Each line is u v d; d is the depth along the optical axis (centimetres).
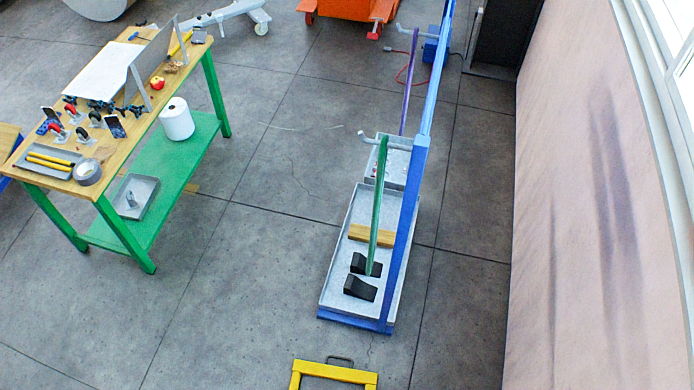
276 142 300.6
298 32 381.6
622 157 132.6
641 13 145.6
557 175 197.7
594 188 151.3
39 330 214.1
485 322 226.0
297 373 204.4
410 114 319.8
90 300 226.9
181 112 261.4
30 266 237.4
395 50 367.5
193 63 229.1
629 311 108.1
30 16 411.9
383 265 240.7
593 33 179.2
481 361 213.3
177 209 265.5
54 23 400.1
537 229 211.8
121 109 196.8
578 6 206.9
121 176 280.3
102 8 383.0
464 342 219.4
